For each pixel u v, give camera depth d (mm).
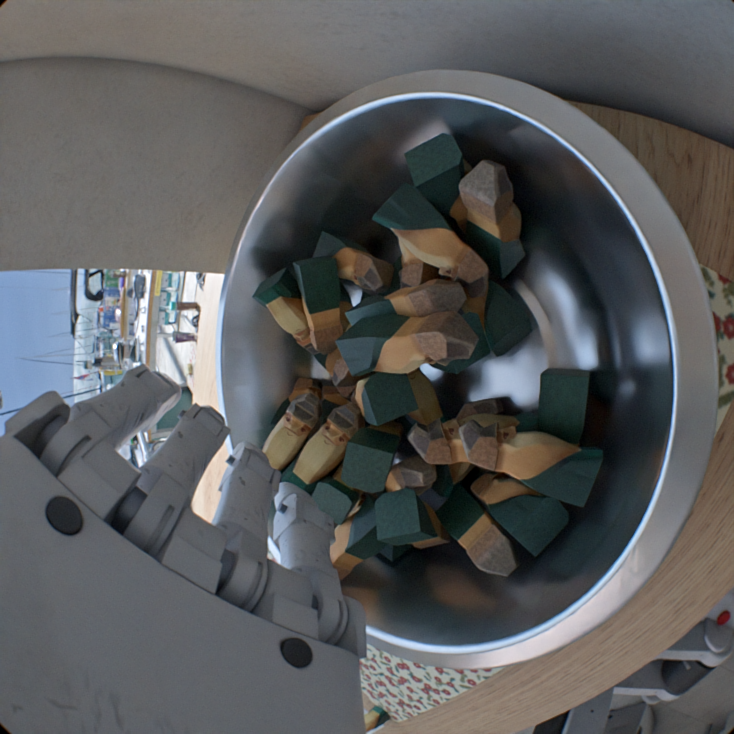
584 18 78
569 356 183
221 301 281
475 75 102
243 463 89
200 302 2145
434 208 165
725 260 106
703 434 62
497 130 118
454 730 234
